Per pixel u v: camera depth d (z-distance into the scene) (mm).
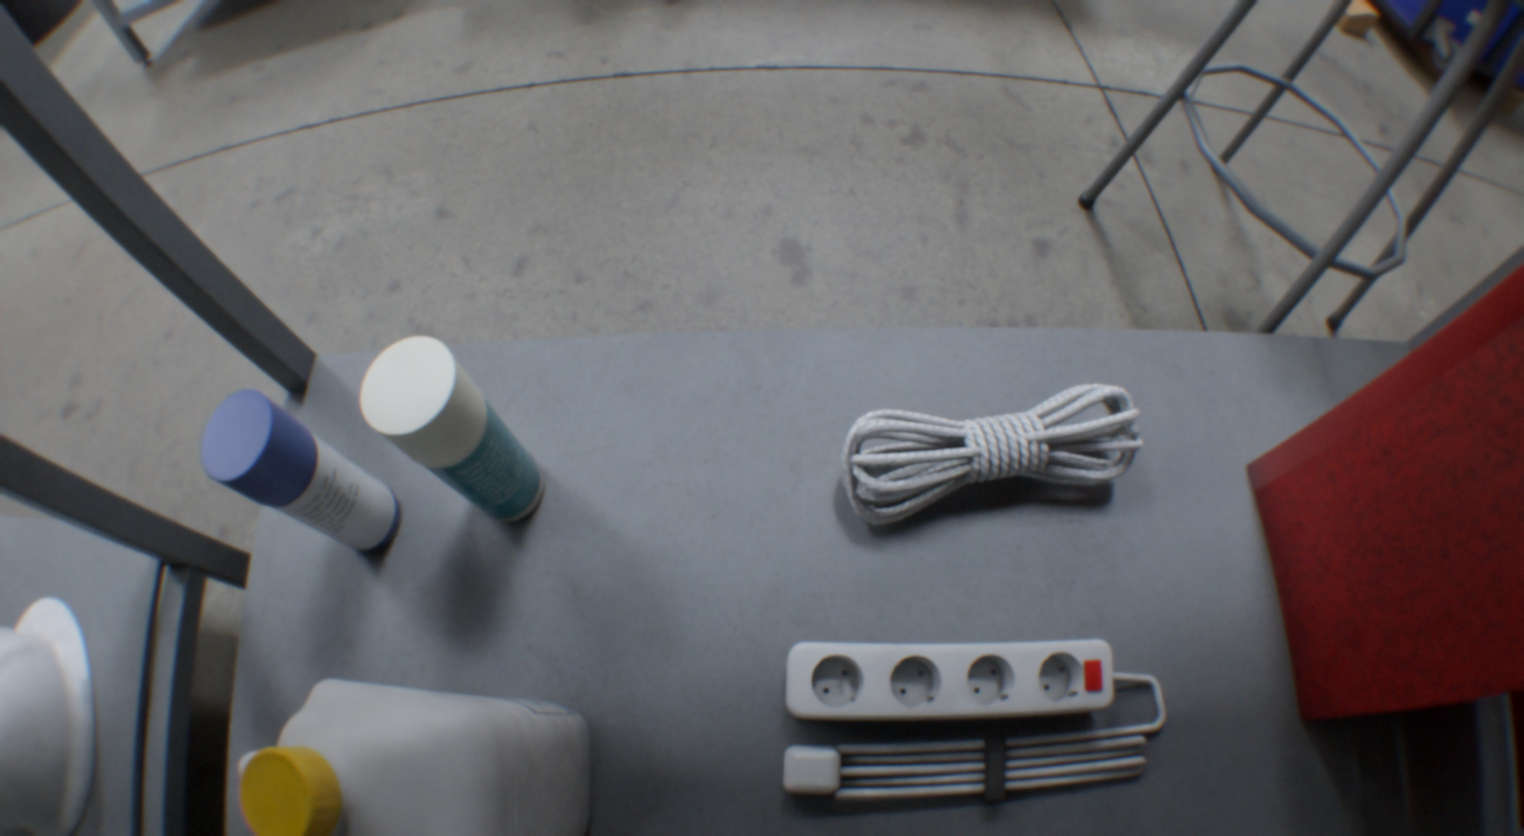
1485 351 274
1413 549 344
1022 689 450
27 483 348
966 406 588
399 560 540
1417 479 342
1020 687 451
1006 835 443
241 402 383
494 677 501
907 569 532
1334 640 424
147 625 508
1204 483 552
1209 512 540
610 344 621
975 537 540
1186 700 475
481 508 515
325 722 275
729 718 488
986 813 451
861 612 519
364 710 287
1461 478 300
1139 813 440
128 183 353
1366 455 396
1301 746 446
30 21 1533
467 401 404
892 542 541
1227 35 594
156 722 479
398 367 389
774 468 569
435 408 377
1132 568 524
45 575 524
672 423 587
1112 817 441
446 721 290
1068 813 446
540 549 544
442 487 567
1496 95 416
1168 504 545
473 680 499
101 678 482
